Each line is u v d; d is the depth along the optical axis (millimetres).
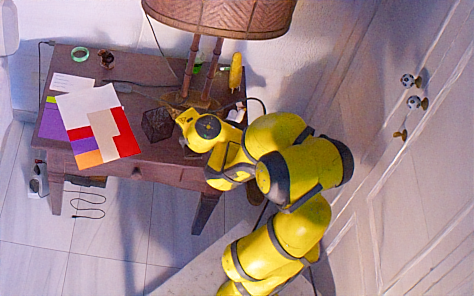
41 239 2276
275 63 2161
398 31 1509
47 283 2143
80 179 2427
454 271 1025
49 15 2217
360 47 1782
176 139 1925
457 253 1029
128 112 2011
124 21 2165
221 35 1614
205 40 2151
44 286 2135
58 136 1943
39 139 1940
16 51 2391
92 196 2410
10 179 2477
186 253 2211
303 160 1156
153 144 1914
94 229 2301
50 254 2229
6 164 2531
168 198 2391
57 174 2106
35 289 2127
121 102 2043
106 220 2328
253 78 2237
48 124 1979
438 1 1291
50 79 2126
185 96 1964
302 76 2179
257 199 2347
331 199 1841
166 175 1961
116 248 2239
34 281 2150
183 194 2401
